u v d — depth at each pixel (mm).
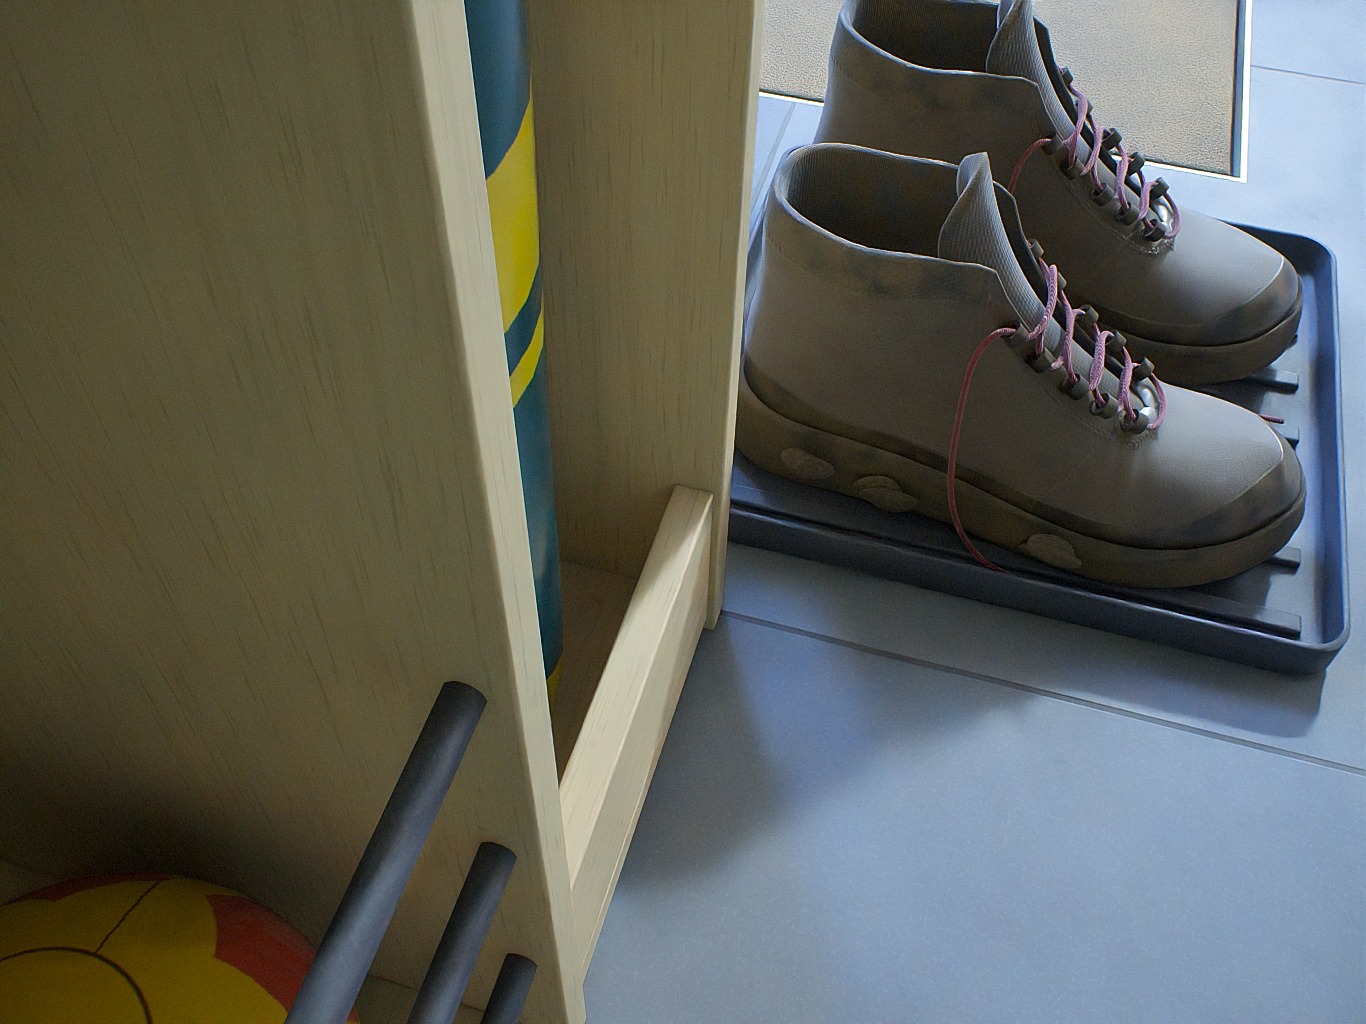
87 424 278
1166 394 674
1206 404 676
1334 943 570
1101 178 738
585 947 527
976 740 631
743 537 694
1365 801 613
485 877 380
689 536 568
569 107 450
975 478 675
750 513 681
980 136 707
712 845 595
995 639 667
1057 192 730
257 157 205
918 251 671
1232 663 660
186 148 208
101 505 302
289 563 297
